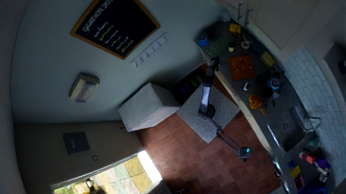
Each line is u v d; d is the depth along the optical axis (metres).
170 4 0.815
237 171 1.780
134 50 1.083
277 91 0.995
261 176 1.584
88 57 0.812
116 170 2.787
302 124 0.845
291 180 0.760
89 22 0.567
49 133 0.958
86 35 0.631
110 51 0.899
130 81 1.494
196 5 0.938
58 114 1.049
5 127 0.215
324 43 0.321
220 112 1.372
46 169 0.667
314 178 0.599
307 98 0.738
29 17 0.229
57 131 1.090
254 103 1.053
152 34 1.028
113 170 2.833
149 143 2.481
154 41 1.115
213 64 0.923
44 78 0.612
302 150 0.780
